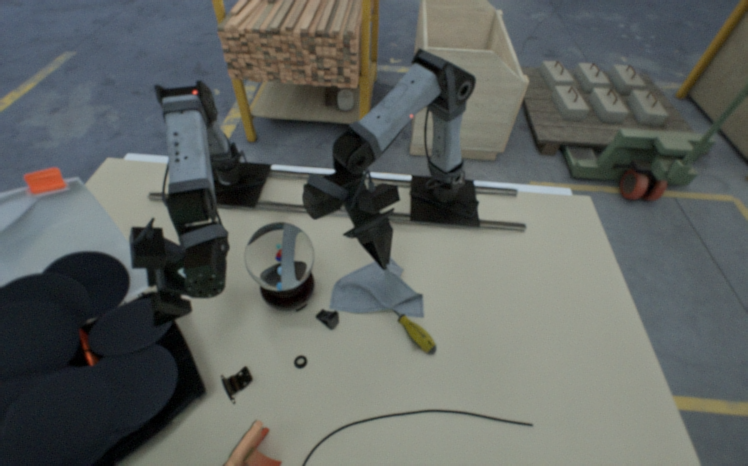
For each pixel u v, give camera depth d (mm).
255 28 1845
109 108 2739
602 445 700
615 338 839
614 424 724
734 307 1769
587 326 857
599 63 3357
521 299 899
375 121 698
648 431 717
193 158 627
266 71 2007
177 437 695
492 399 749
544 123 2523
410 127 2661
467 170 2371
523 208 1096
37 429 609
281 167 1197
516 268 957
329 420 718
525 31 3776
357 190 700
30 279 693
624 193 2219
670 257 1954
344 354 803
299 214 1063
